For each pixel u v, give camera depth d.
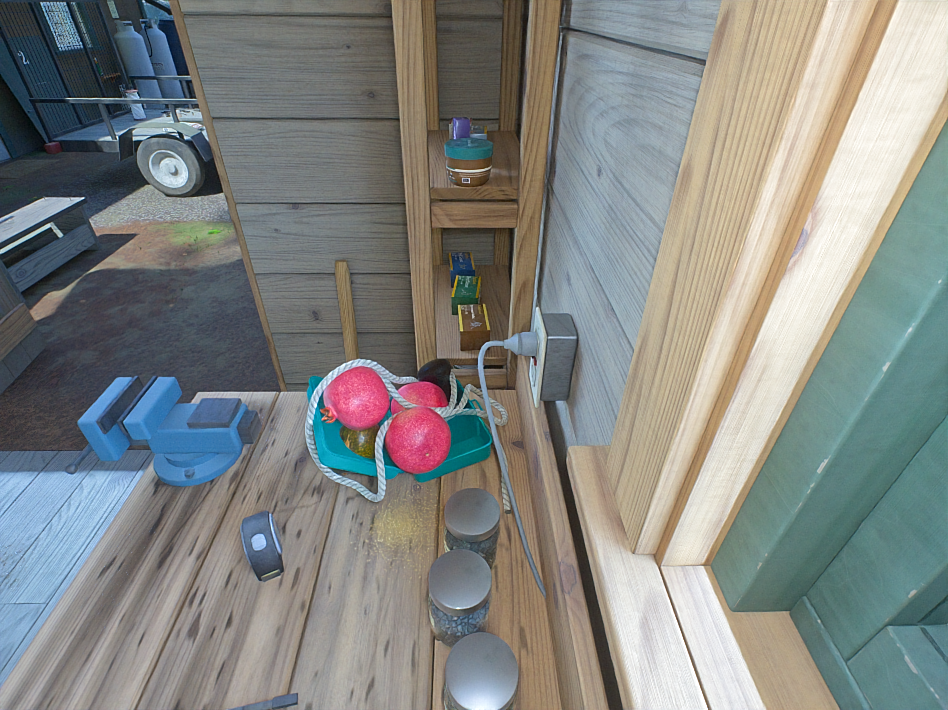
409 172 0.750
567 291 0.652
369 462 0.670
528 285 0.869
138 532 0.673
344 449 0.709
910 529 0.237
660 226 0.348
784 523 0.269
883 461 0.238
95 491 1.822
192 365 2.450
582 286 0.571
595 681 0.424
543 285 0.840
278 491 0.732
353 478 0.752
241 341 2.625
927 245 0.185
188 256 3.484
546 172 0.806
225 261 3.424
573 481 0.426
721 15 0.232
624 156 0.424
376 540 0.666
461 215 0.800
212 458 0.756
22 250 3.540
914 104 0.176
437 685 0.526
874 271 0.209
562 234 0.682
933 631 0.248
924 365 0.203
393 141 1.229
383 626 0.575
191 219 4.068
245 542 0.592
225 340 2.632
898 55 0.167
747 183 0.212
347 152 1.242
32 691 0.518
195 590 0.607
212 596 0.602
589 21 0.535
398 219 1.347
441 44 1.110
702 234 0.251
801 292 0.221
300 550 0.654
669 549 0.340
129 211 4.207
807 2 0.175
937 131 0.182
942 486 0.221
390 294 1.484
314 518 0.694
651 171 0.364
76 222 3.434
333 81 1.149
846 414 0.225
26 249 3.542
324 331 1.557
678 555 0.344
